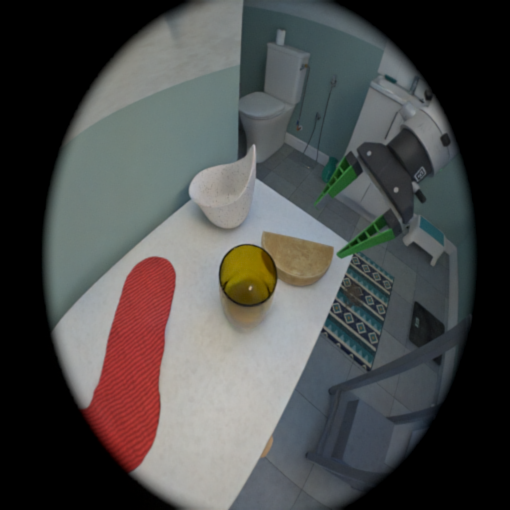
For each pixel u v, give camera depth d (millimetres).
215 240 367
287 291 332
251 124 1585
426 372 1082
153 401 227
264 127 1620
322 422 921
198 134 369
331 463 609
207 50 293
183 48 259
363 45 1282
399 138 232
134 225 339
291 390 258
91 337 254
